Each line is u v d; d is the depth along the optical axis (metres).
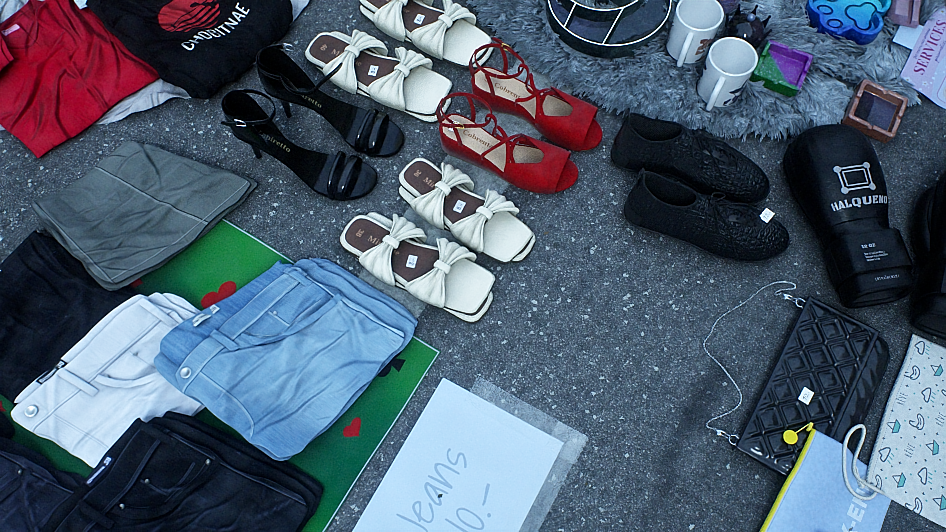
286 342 1.309
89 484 1.194
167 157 1.466
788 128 1.511
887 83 1.535
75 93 1.529
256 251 1.426
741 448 1.271
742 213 1.359
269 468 1.263
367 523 1.247
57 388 1.266
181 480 1.240
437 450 1.292
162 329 1.329
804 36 1.581
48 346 1.326
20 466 1.252
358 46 1.539
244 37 1.545
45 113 1.515
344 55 1.532
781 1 1.635
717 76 1.460
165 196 1.443
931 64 1.567
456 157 1.501
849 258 1.331
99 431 1.276
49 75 1.539
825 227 1.384
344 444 1.293
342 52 1.568
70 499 1.177
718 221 1.354
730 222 1.356
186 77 1.491
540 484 1.271
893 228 1.348
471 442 1.297
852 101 1.518
